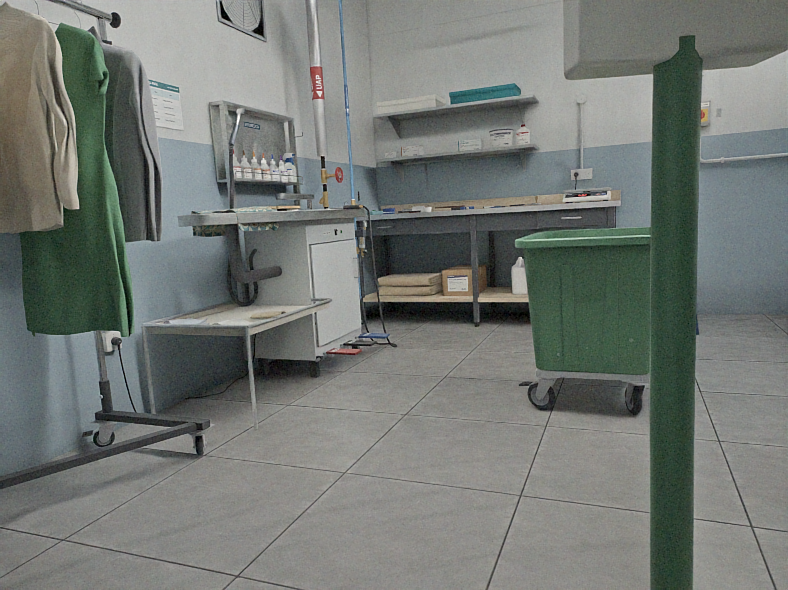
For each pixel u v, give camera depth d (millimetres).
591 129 4509
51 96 1671
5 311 2131
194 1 3047
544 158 4669
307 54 4106
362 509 1754
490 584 1374
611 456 2026
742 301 4311
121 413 2340
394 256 5280
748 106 4116
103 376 2339
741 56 573
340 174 3827
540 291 2367
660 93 580
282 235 3170
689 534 635
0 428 2117
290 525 1692
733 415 2347
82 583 1477
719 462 1940
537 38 4554
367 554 1521
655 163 595
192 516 1776
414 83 4968
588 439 2181
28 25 1668
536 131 4660
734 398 2542
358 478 1963
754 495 1719
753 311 4295
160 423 2246
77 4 1978
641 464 1953
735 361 3107
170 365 2883
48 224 1761
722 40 561
